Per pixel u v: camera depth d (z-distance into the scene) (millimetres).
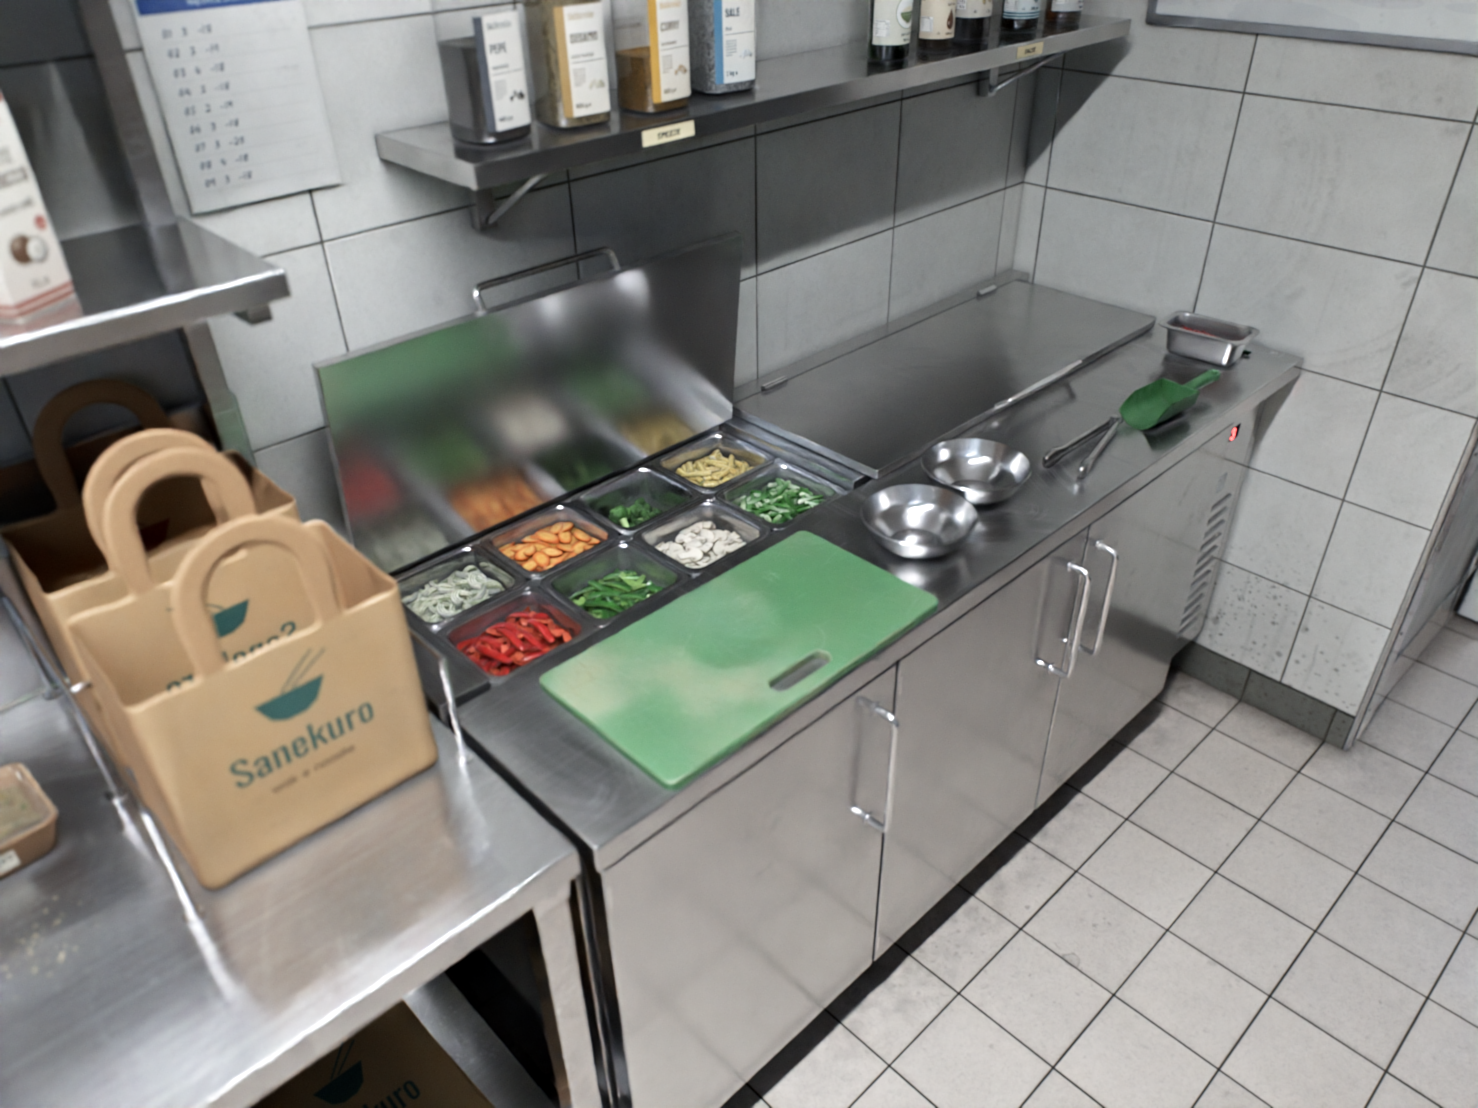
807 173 1983
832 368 2126
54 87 1141
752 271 1985
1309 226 2079
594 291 1606
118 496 1046
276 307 1397
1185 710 2594
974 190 2369
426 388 1479
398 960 1018
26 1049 950
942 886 1935
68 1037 959
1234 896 2141
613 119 1436
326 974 1007
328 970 1011
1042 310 2359
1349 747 2471
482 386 1546
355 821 1165
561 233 1659
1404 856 2215
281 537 985
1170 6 2096
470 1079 1585
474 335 1492
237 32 1234
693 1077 1539
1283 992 1963
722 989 1494
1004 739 1862
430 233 1507
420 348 1441
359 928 1049
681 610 1479
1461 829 2271
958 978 2000
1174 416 1967
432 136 1375
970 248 2446
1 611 1283
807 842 1497
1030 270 2568
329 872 1107
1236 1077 1832
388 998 1014
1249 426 2256
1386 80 1892
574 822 1183
